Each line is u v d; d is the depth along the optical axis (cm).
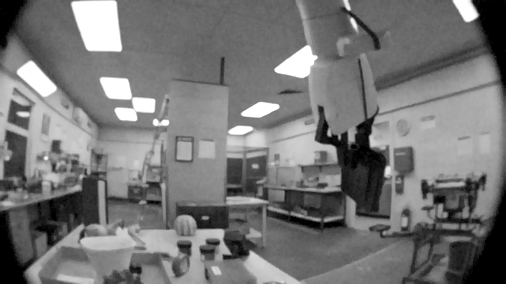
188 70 385.1
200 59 345.6
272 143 814.0
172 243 105.8
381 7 192.9
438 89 281.7
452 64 248.6
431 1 154.1
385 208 493.2
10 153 175.9
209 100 321.5
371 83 30.6
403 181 344.2
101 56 302.2
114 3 189.0
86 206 102.6
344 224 466.1
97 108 588.6
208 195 304.2
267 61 354.3
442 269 137.8
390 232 352.6
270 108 618.6
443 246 222.3
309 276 233.7
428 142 302.6
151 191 868.2
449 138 262.8
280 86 461.1
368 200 34.2
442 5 151.8
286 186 613.5
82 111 521.5
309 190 488.3
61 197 408.7
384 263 232.0
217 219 248.3
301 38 282.1
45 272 38.1
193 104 312.2
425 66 301.9
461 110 240.1
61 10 171.5
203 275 70.8
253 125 845.4
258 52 325.9
